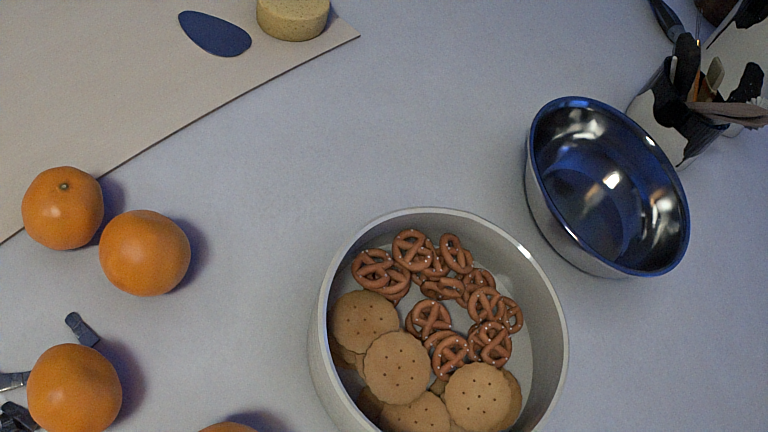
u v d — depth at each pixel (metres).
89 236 0.384
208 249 0.412
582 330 0.408
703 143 0.423
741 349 0.413
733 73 0.442
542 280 0.363
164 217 0.375
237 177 0.434
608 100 0.503
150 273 0.352
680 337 0.413
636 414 0.386
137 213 0.364
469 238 0.394
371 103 0.469
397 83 0.480
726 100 0.472
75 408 0.313
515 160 0.460
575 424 0.381
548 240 0.414
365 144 0.453
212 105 0.453
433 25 0.514
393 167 0.447
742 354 0.412
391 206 0.434
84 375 0.321
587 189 0.456
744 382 0.402
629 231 0.441
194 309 0.395
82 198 0.368
